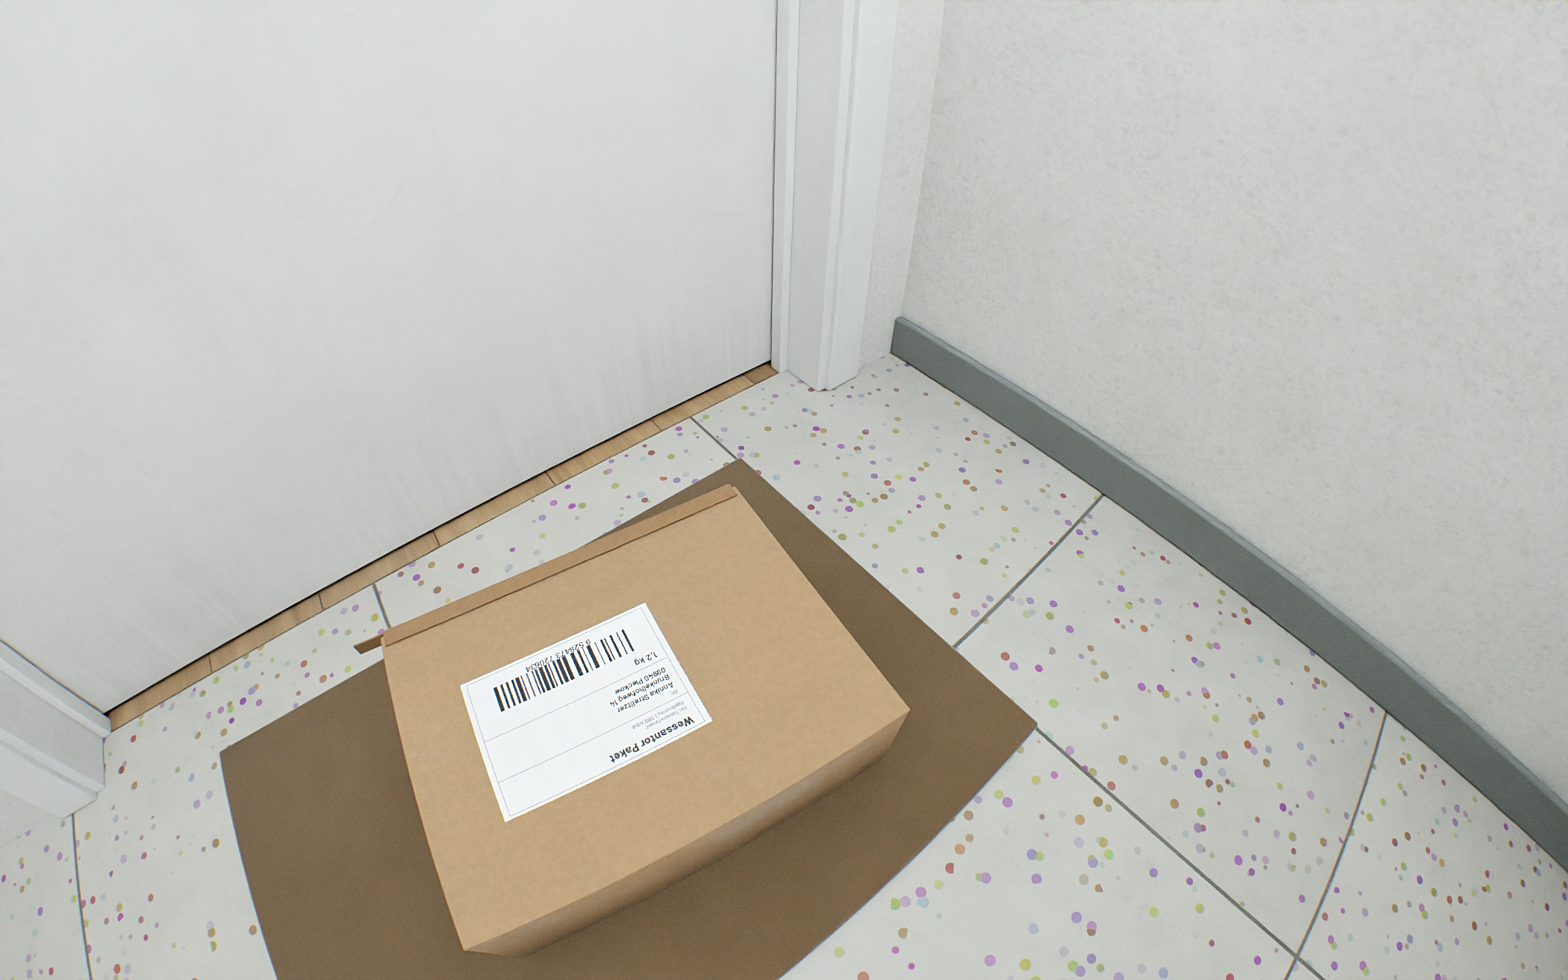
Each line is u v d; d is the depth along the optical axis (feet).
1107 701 1.544
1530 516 0.928
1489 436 0.982
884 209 2.138
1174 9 1.204
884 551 1.940
